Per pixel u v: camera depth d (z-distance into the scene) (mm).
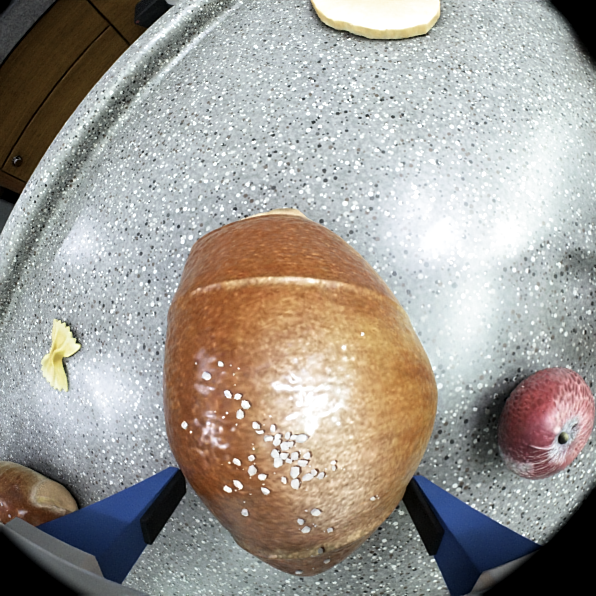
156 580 116
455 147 120
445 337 109
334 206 129
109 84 155
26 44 535
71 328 154
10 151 712
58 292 162
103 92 155
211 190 145
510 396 86
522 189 109
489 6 126
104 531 50
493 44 122
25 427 156
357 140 132
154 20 656
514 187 110
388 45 137
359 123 133
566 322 95
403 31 130
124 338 144
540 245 104
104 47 743
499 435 81
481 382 102
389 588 90
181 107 161
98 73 792
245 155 144
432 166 121
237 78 155
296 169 136
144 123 167
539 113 111
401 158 125
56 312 160
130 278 148
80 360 149
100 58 760
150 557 119
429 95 127
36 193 157
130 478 130
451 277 113
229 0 166
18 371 164
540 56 113
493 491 90
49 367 151
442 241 116
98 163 171
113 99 160
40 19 514
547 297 100
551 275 101
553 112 108
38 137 761
